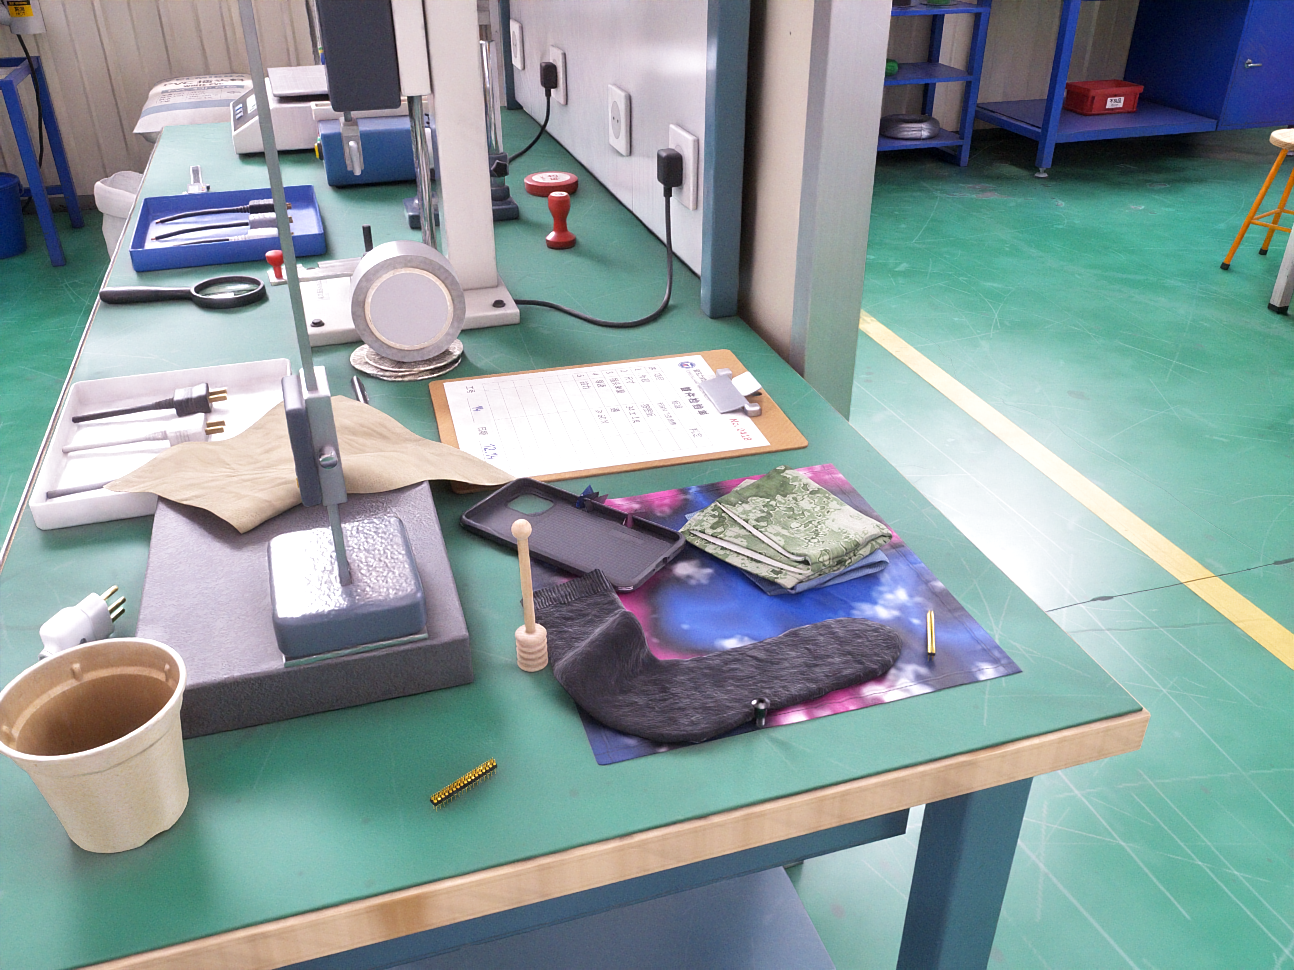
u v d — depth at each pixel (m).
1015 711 0.671
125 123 4.282
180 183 1.757
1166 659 1.929
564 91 1.808
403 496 0.818
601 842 0.585
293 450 0.595
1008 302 3.479
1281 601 2.080
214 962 0.537
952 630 0.740
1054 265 3.795
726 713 0.658
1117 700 0.679
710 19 1.099
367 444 0.962
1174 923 1.451
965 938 0.808
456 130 1.179
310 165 1.860
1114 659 1.929
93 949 0.524
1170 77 5.194
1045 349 3.146
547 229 1.540
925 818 0.795
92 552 0.824
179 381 1.059
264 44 4.308
